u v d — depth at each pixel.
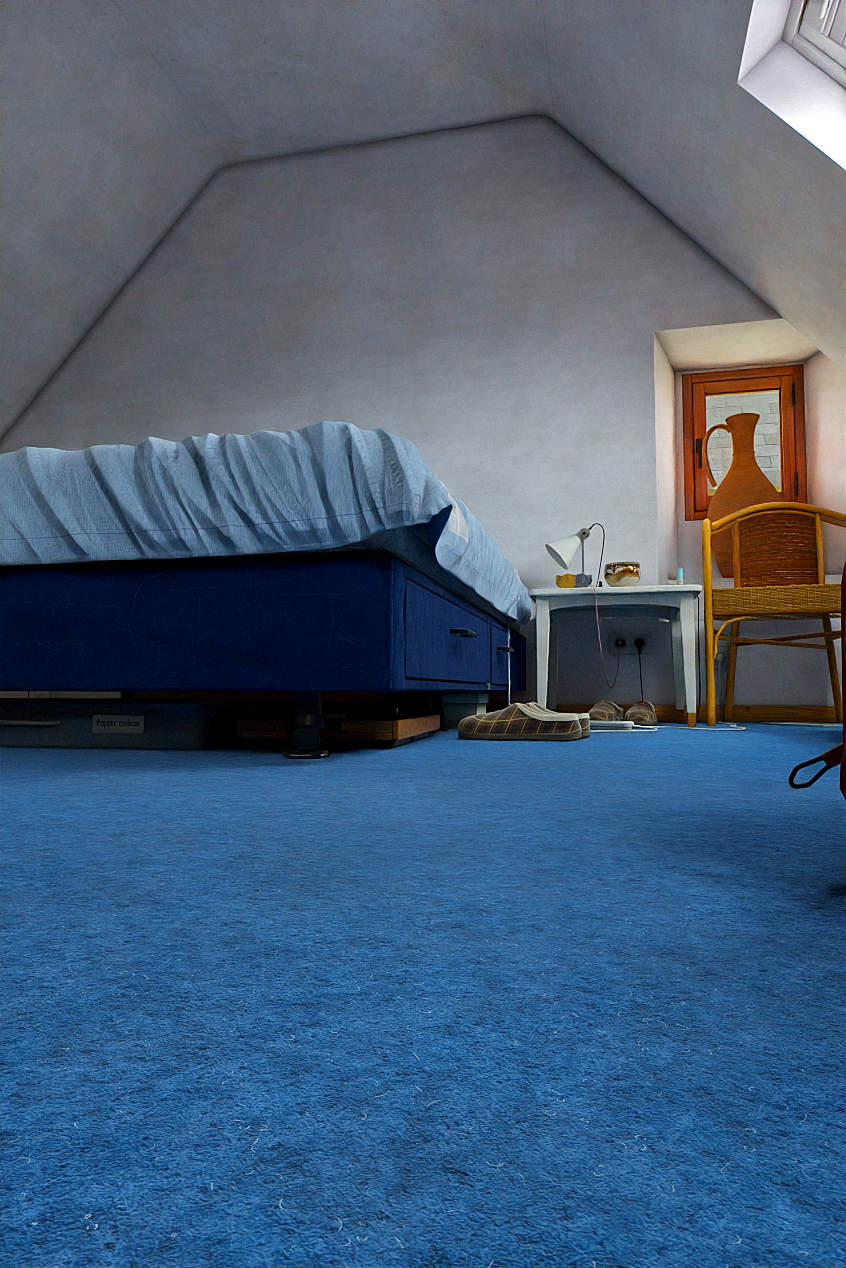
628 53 2.618
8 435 3.892
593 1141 0.202
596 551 3.210
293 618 1.314
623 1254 0.161
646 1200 0.178
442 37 2.985
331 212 3.574
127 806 0.789
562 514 3.251
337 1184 0.184
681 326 3.191
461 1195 0.180
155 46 3.028
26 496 1.409
